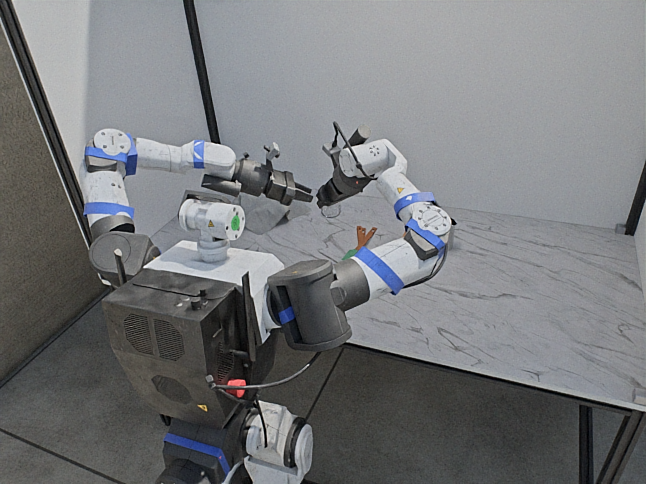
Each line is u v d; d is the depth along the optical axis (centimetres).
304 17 181.7
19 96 235.7
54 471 208.1
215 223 93.2
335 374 241.5
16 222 245.6
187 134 209.0
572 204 182.3
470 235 184.4
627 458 132.4
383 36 175.0
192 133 212.0
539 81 164.1
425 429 213.4
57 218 267.2
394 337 144.7
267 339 100.4
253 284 92.5
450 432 211.3
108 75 165.6
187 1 192.0
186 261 99.0
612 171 170.8
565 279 160.4
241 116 215.2
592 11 148.1
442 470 197.6
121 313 85.9
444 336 143.7
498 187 189.4
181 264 97.8
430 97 180.5
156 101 188.7
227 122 219.6
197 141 125.3
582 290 155.6
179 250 103.5
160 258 100.3
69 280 281.4
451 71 172.9
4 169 235.2
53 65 146.1
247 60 199.7
